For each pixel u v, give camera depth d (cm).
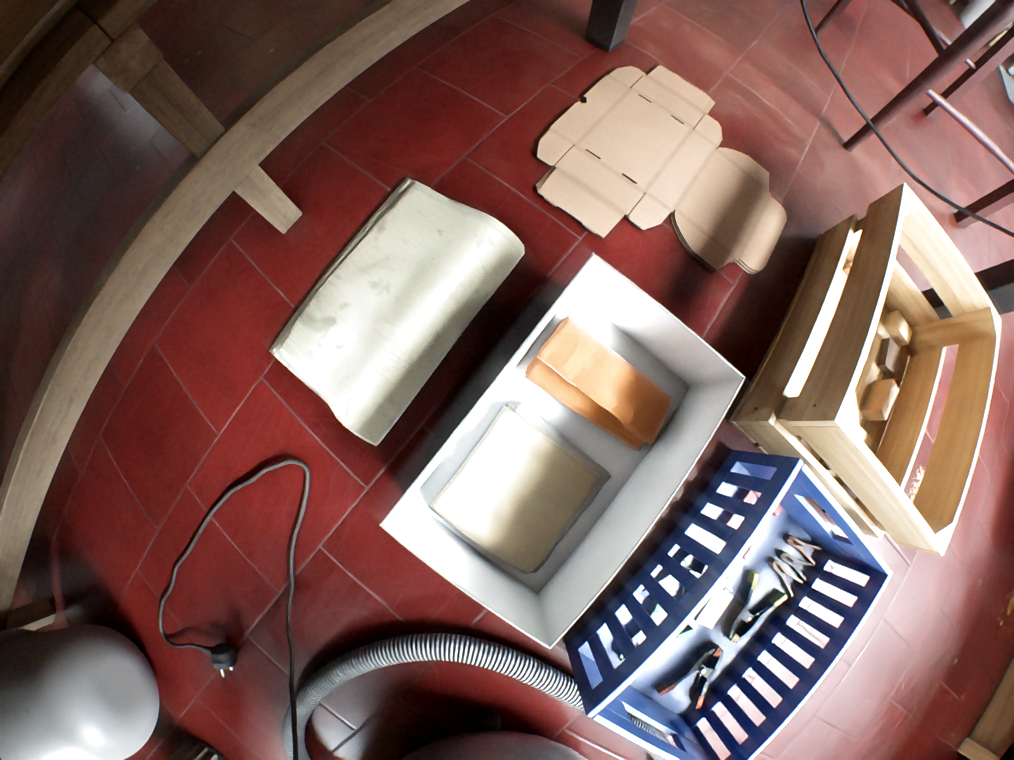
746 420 37.4
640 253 44.5
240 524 38.9
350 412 38.1
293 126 33.7
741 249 44.0
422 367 39.9
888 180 48.2
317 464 40.3
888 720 31.4
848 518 27.6
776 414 33.6
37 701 15.3
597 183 45.2
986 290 28.1
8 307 43.9
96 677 23.0
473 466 38.2
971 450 24.2
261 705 34.4
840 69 53.2
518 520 37.4
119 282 26.7
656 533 39.1
